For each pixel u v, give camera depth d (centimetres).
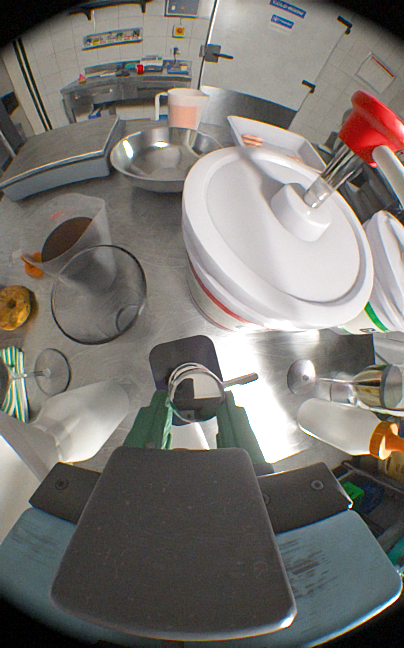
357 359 35.7
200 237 11.5
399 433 100.6
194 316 30.5
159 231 32.1
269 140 45.2
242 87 85.6
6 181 19.8
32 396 22.7
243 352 30.9
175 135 30.5
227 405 10.2
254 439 7.3
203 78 77.0
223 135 42.6
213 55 53.8
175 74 57.6
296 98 88.4
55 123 86.3
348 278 14.4
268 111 109.4
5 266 24.8
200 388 10.3
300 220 12.4
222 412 9.6
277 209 13.4
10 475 5.9
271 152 15.4
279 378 31.3
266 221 13.6
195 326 30.2
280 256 13.1
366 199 126.4
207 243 11.5
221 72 71.0
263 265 12.7
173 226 32.7
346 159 7.3
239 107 108.0
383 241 16.8
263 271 12.6
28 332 24.4
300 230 13.2
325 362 33.7
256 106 105.2
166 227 32.5
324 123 113.2
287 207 12.4
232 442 7.2
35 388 23.1
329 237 14.9
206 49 48.3
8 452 6.7
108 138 25.7
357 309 13.2
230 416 9.1
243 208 13.4
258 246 12.9
